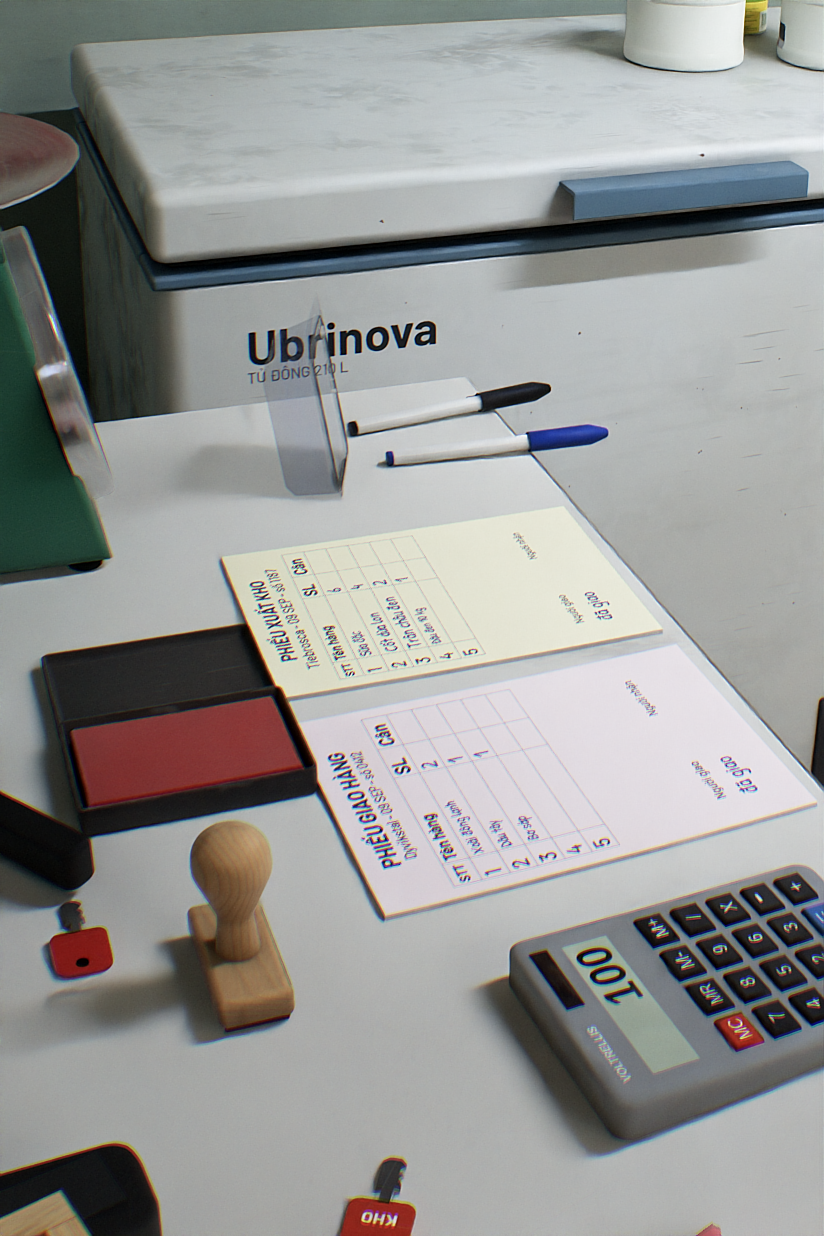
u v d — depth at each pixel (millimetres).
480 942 683
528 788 781
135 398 1481
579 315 1497
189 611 911
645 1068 597
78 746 766
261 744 781
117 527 991
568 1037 611
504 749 809
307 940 676
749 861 743
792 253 1574
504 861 729
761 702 1725
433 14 2012
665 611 946
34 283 906
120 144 1437
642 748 816
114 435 1105
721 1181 569
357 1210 543
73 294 1920
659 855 744
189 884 702
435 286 1429
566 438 1123
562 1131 588
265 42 1786
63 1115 573
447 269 1429
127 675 843
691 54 1746
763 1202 560
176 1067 602
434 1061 617
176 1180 551
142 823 733
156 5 1866
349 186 1367
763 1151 583
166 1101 585
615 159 1466
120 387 1578
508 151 1456
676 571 1626
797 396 1626
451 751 804
